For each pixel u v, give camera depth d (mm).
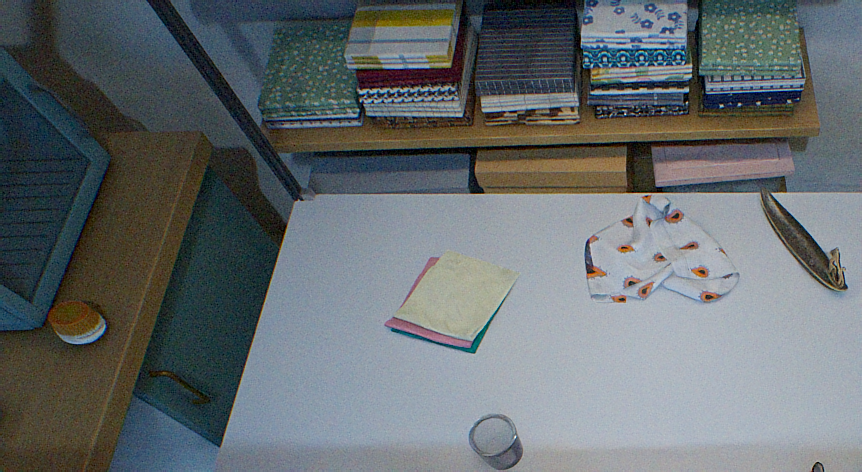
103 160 1209
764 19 1267
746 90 1268
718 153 1471
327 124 1320
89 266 1143
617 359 1114
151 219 1184
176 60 1460
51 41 1410
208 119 1600
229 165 1729
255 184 1790
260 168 1741
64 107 1103
